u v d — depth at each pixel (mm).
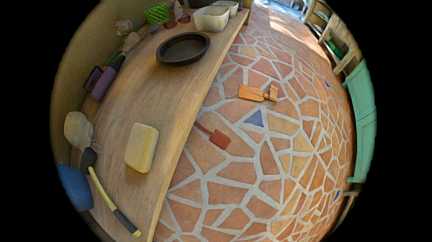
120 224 140
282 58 549
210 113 439
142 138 190
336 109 434
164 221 299
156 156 218
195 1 437
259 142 399
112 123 245
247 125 422
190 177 367
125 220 139
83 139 204
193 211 321
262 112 437
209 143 403
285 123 418
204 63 294
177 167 377
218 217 312
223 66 517
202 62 295
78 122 192
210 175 369
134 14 336
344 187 242
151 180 200
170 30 385
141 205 177
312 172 338
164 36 367
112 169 203
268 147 391
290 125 414
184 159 387
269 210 307
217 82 486
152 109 253
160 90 270
